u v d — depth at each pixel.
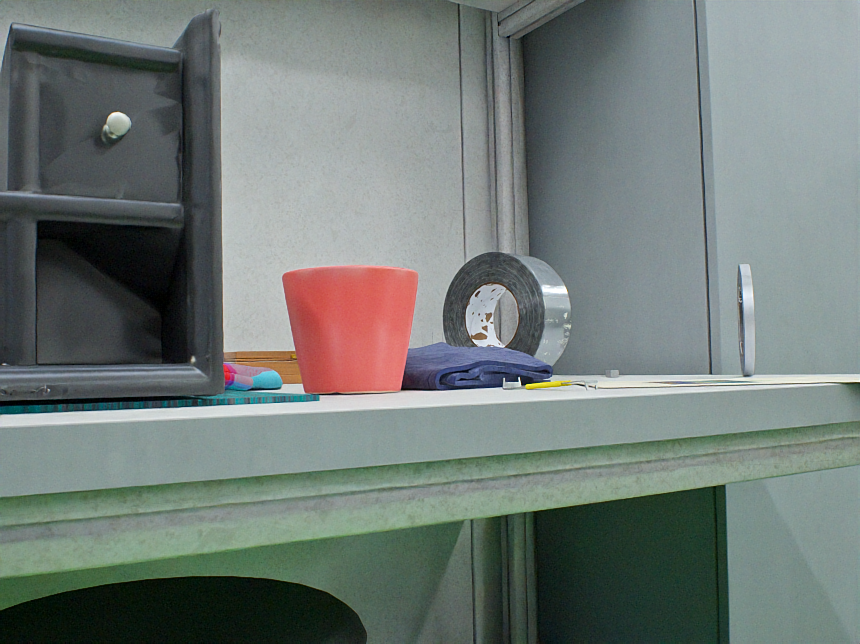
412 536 1.368
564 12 1.419
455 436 0.467
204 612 0.701
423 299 1.401
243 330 1.243
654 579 1.235
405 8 1.412
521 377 0.772
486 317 1.015
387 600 1.339
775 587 1.169
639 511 1.263
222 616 0.689
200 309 0.494
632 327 1.279
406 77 1.406
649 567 1.244
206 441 0.397
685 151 1.188
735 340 1.151
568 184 1.410
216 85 0.504
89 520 0.394
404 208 1.391
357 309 0.635
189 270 0.498
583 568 1.371
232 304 1.237
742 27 1.195
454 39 1.459
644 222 1.258
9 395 0.434
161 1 1.205
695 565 1.168
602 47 1.338
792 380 0.709
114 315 0.539
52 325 0.518
